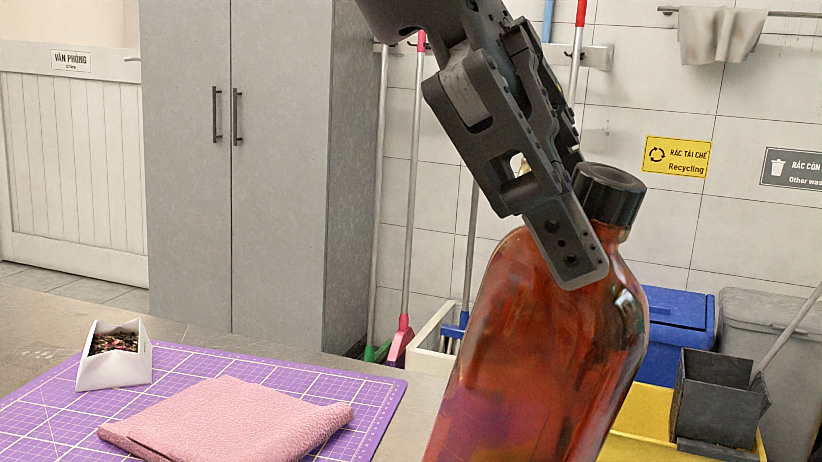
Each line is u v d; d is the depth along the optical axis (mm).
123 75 2970
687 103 2195
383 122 2255
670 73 2192
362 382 747
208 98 2224
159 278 2451
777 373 2002
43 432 618
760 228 2207
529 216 273
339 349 2443
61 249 3304
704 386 1672
